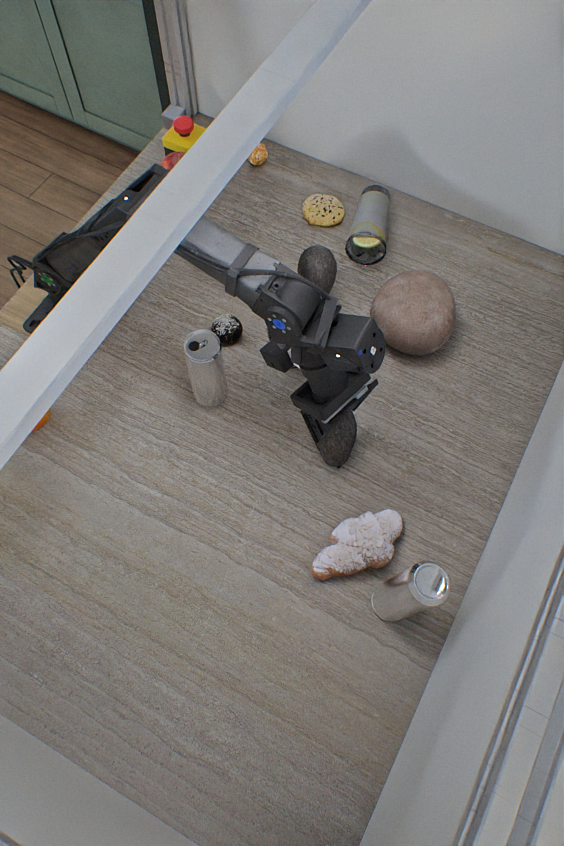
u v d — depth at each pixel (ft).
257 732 2.987
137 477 3.523
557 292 4.065
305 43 1.845
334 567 3.207
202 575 3.296
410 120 3.941
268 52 4.047
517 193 3.984
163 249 1.533
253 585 3.275
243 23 3.968
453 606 3.234
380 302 3.751
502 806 1.084
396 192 4.420
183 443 3.611
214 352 3.278
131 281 1.482
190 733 2.984
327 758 2.942
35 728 2.991
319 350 2.805
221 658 3.125
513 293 4.060
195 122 4.705
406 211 4.347
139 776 2.909
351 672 3.100
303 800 2.871
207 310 3.996
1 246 7.424
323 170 4.506
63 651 3.136
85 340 1.414
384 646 3.151
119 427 3.652
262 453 3.587
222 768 2.923
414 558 3.338
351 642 3.159
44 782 2.301
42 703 3.036
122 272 1.493
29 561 3.324
